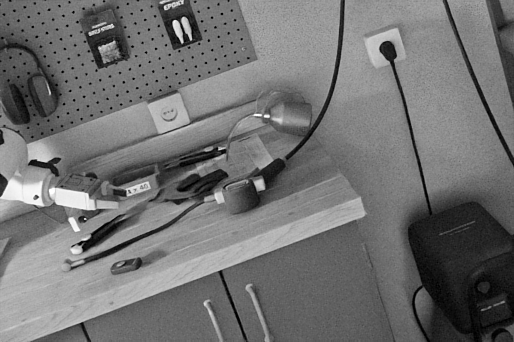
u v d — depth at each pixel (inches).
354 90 124.77
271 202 104.89
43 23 116.20
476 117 128.07
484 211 123.78
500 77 127.05
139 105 121.43
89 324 100.51
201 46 119.56
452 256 117.09
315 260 102.10
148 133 122.54
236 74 122.09
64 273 105.10
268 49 121.80
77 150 121.86
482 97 121.05
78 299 99.51
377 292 104.09
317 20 121.68
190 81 120.53
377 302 104.41
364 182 128.33
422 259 122.45
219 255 99.77
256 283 101.87
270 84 123.03
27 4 115.36
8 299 103.88
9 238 115.52
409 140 127.63
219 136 122.01
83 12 116.51
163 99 119.77
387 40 121.70
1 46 116.24
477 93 127.20
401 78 125.21
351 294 103.73
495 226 119.97
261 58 121.98
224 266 100.17
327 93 124.38
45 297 101.88
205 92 122.15
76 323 99.61
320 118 113.86
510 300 118.28
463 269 116.39
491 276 117.06
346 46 123.08
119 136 122.13
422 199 130.12
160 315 101.33
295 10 120.96
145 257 102.81
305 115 114.48
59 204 108.75
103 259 105.18
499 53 125.47
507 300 114.65
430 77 125.72
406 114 123.59
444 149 128.65
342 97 124.80
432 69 125.47
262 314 101.23
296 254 101.62
